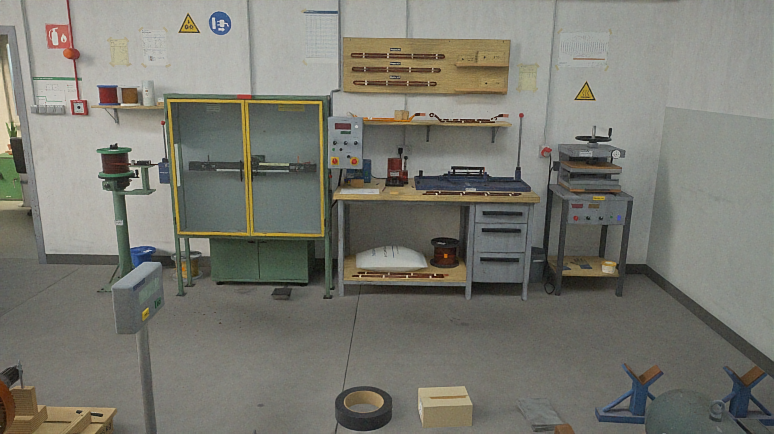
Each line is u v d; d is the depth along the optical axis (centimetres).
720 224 400.9
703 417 218.7
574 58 476.9
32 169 504.9
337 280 494.9
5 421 240.1
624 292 476.7
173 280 489.4
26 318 410.7
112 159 442.5
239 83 485.4
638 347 379.8
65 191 509.8
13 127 776.8
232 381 331.0
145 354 175.3
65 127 496.3
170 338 383.1
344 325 406.7
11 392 243.7
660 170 492.8
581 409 308.1
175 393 317.8
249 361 354.2
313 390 322.8
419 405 300.8
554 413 297.8
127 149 454.9
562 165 477.8
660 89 482.0
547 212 481.9
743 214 374.7
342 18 471.9
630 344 383.9
